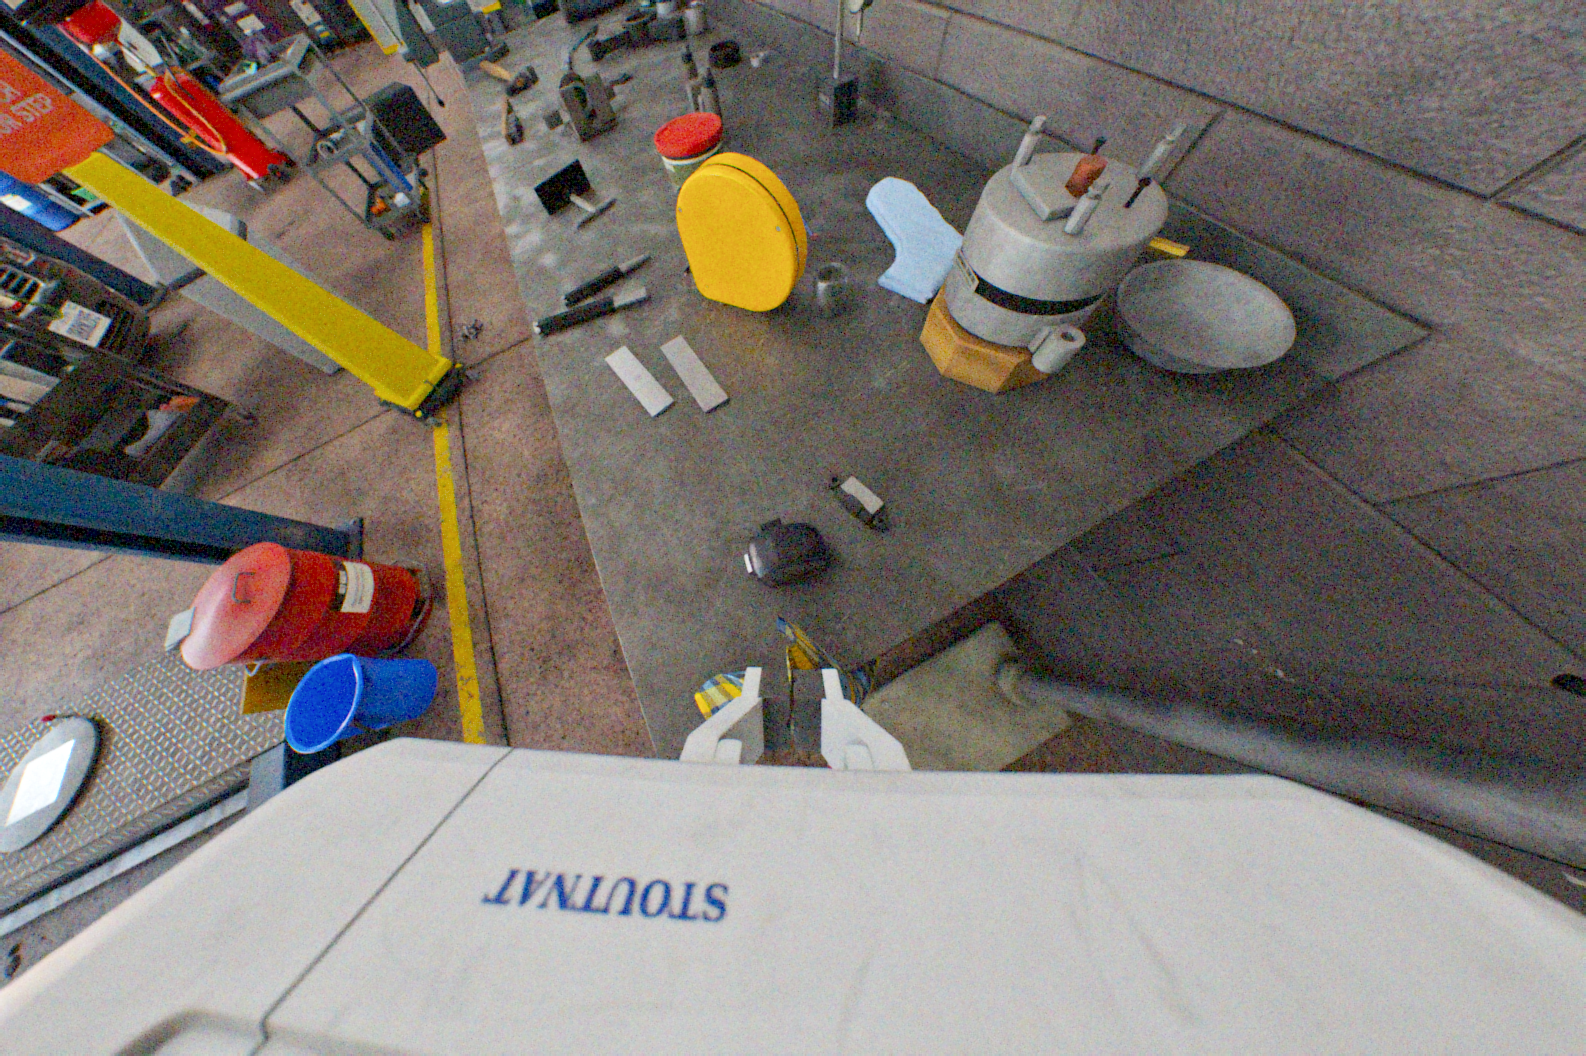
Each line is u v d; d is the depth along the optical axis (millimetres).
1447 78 217
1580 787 222
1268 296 313
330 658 1029
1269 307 312
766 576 267
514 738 1118
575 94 656
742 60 773
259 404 2028
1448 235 240
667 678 296
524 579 1331
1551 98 195
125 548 1000
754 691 100
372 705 1015
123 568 1673
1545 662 281
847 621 294
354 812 55
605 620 1228
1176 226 355
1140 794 55
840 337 411
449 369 1702
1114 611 690
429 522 1498
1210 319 339
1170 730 500
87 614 1590
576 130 695
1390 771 298
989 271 271
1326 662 418
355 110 2582
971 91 479
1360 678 395
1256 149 297
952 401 359
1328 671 422
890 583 301
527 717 1139
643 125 708
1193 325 339
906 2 495
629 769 65
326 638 1039
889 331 405
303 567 1000
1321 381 313
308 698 1026
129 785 1060
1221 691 559
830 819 54
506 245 2284
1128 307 357
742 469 362
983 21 429
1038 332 289
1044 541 296
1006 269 259
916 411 360
